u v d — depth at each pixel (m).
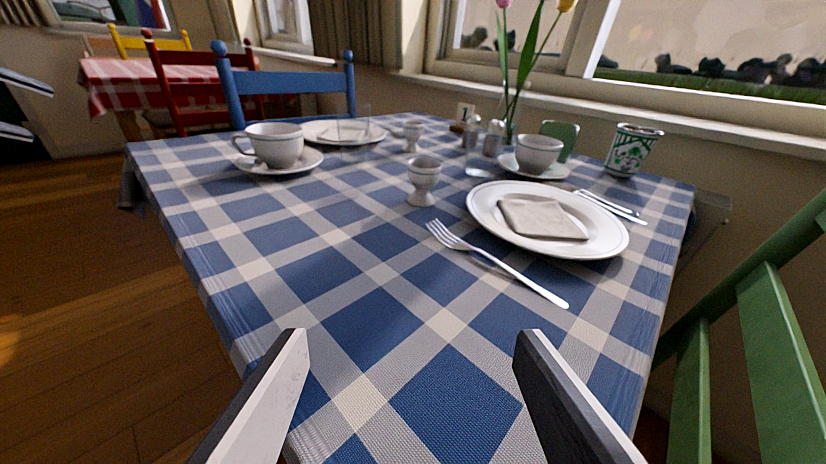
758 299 0.344
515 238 0.331
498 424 0.176
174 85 1.178
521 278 0.289
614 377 0.208
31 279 1.183
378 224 0.364
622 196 0.507
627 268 0.324
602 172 0.613
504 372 0.206
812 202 0.344
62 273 1.225
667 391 0.883
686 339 0.444
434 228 0.352
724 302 0.423
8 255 1.289
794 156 0.547
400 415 0.176
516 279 0.294
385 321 0.235
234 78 0.697
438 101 1.109
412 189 0.462
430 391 0.190
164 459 0.728
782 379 0.249
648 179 0.598
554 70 0.969
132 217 1.617
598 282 0.300
